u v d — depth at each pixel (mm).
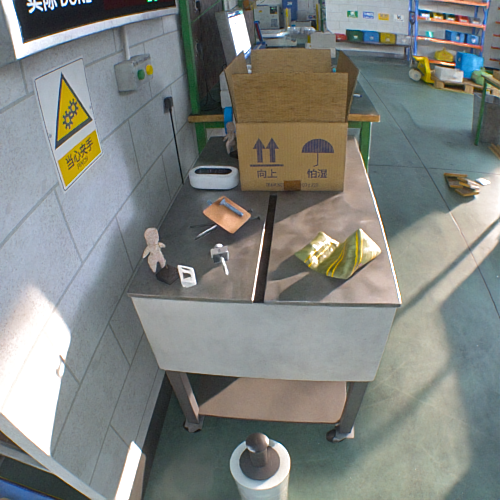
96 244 870
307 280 793
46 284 671
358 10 6601
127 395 1024
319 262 828
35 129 604
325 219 968
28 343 605
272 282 796
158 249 805
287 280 797
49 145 650
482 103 2914
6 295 550
